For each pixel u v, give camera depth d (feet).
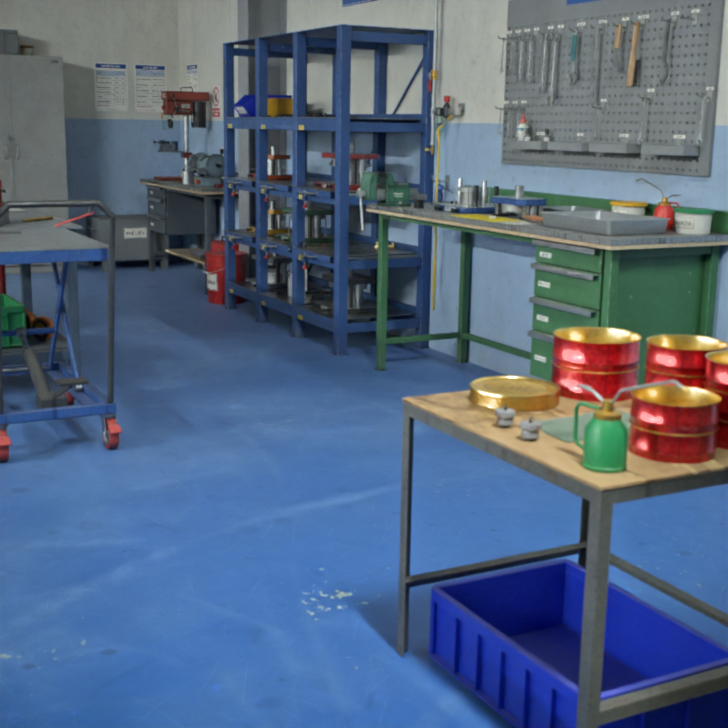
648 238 13.704
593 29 16.375
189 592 10.093
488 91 19.020
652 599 10.111
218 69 30.323
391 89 21.980
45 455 14.154
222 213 30.946
